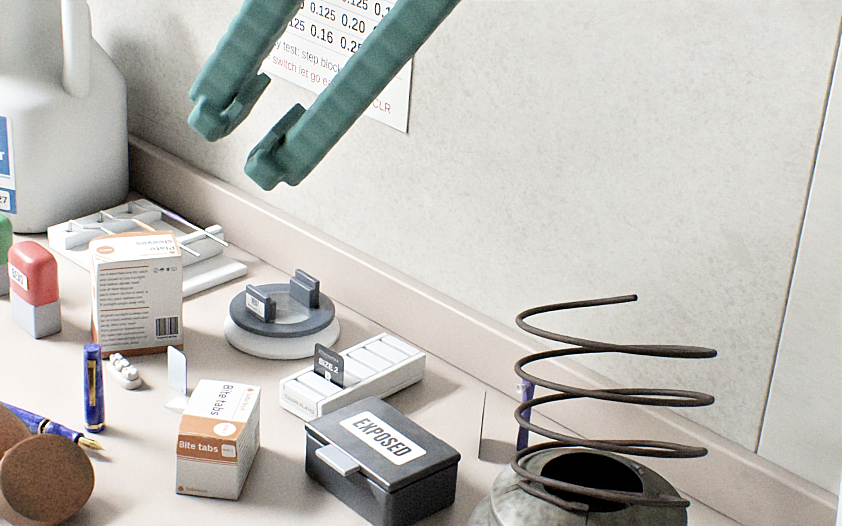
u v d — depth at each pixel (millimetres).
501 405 1110
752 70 905
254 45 920
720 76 923
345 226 1229
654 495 887
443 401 1110
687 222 973
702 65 930
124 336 1128
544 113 1036
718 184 947
